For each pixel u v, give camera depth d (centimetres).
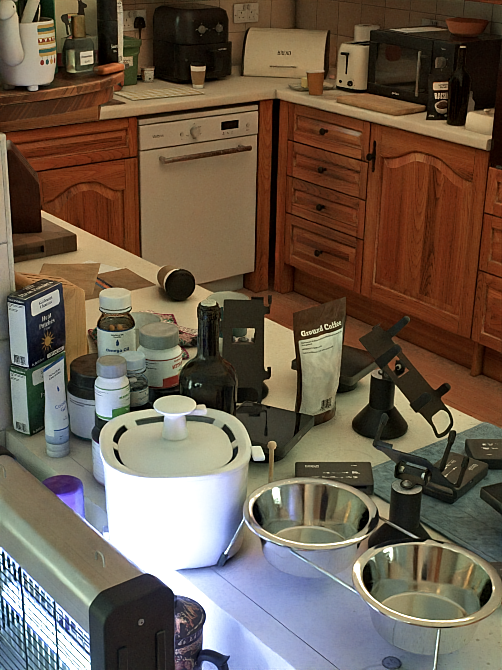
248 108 464.7
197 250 471.3
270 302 182.5
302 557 129.8
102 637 105.1
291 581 139.0
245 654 131.4
